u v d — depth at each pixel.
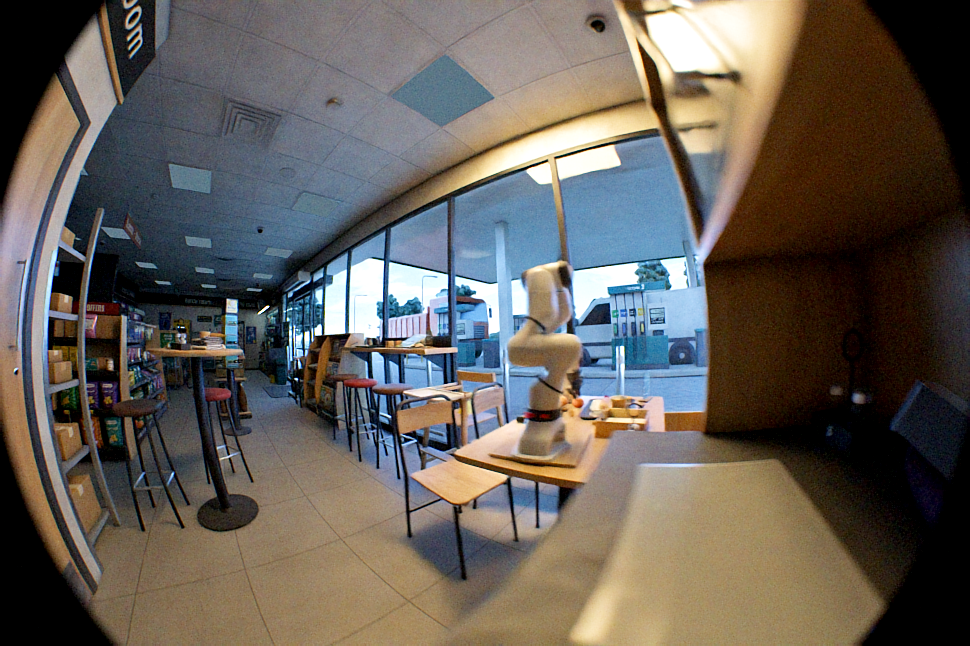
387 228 3.186
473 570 0.913
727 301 0.344
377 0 0.659
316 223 3.470
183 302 5.453
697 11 0.069
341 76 1.168
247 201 2.356
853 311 0.169
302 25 0.658
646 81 0.331
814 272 0.227
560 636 0.083
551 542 0.189
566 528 0.207
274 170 1.987
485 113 1.789
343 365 3.060
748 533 0.106
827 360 0.206
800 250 0.224
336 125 1.660
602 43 0.987
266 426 2.585
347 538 1.045
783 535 0.080
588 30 0.906
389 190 2.915
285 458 1.877
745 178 0.123
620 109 1.541
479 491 1.034
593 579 0.131
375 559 0.922
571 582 0.133
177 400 2.558
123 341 0.912
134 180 0.948
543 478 0.667
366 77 1.241
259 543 0.756
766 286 0.295
